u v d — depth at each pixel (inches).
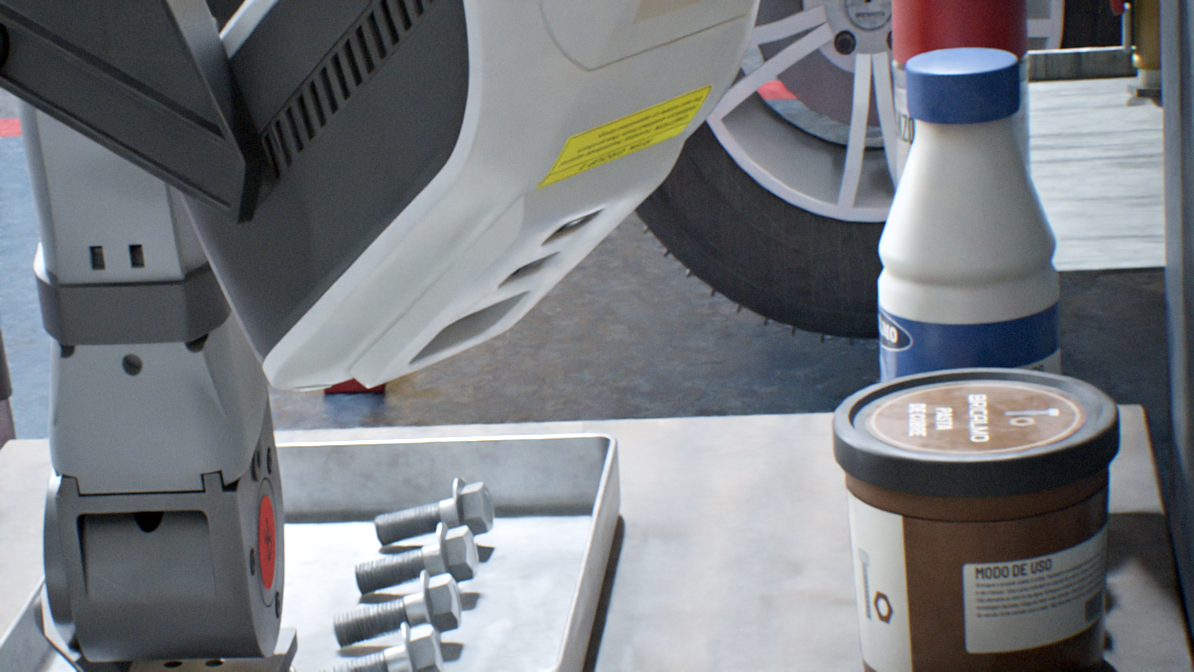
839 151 166.77
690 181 163.33
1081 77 75.45
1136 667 50.03
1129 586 53.01
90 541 41.26
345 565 56.39
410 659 50.27
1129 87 73.66
